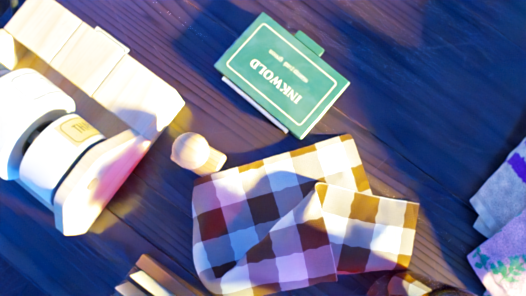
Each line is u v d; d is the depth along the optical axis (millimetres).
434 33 526
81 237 505
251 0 532
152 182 511
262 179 508
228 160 512
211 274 480
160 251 503
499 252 472
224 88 521
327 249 483
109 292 498
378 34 526
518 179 473
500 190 479
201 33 528
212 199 494
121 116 466
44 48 474
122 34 529
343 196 505
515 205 474
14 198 510
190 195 509
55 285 499
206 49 526
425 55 523
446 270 498
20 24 477
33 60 514
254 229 502
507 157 508
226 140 515
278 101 501
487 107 516
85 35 475
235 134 515
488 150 511
